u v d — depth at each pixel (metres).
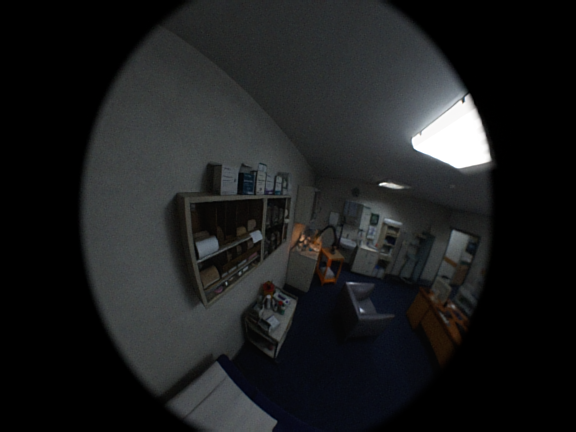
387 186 1.987
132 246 0.175
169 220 0.325
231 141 0.559
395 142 0.639
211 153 0.464
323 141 1.135
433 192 1.109
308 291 2.149
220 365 0.369
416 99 0.221
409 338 0.735
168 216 0.319
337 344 1.070
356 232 3.023
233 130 0.548
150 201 0.241
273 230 1.186
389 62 0.165
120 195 0.129
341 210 3.181
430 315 0.611
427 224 1.842
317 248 2.270
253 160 0.777
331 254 2.331
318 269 2.715
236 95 0.478
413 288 1.778
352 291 1.370
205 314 0.509
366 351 0.863
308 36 0.193
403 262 2.085
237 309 0.838
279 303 1.086
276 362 0.825
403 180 1.375
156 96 0.152
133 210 0.180
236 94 0.475
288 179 1.082
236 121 0.546
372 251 2.436
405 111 0.328
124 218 0.148
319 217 3.537
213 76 0.315
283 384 0.612
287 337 1.201
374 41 0.126
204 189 0.474
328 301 1.895
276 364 0.829
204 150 0.424
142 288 0.192
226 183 0.446
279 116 0.807
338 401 0.380
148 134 0.180
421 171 0.795
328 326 1.377
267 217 0.827
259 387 0.548
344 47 0.199
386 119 0.473
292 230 1.999
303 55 0.280
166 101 0.194
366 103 0.438
